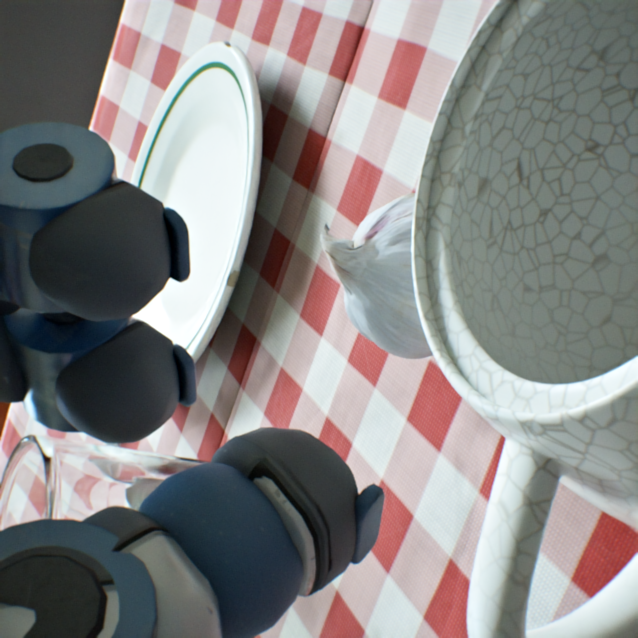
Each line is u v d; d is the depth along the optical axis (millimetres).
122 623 122
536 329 258
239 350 478
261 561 134
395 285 311
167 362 179
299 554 140
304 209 447
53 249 153
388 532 358
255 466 141
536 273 263
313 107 456
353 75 430
